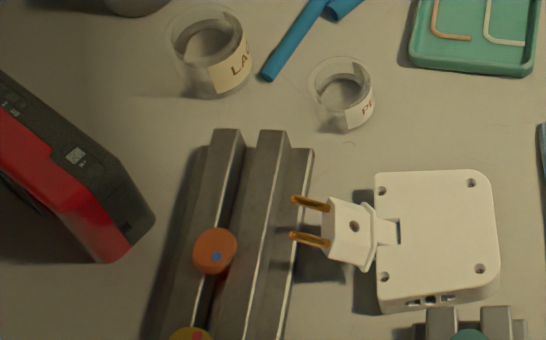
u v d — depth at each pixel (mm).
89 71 524
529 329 422
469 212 439
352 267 443
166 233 456
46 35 542
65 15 552
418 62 516
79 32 543
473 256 425
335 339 420
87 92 514
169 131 496
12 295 436
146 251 450
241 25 545
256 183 445
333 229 417
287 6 554
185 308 404
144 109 506
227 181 447
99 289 437
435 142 489
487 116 500
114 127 498
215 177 447
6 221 462
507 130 494
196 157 485
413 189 448
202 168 471
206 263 405
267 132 464
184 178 477
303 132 495
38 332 424
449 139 490
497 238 431
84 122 501
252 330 407
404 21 545
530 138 490
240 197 460
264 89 514
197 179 467
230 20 512
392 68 522
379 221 434
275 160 453
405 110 503
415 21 529
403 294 413
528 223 457
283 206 456
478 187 448
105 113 504
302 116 501
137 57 530
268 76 511
